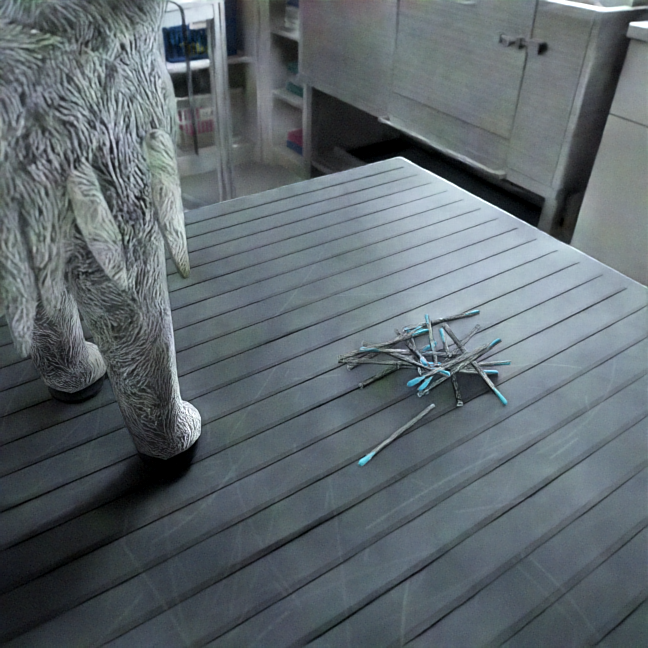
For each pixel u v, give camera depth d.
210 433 0.393
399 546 0.330
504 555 0.327
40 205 0.230
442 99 1.757
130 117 0.258
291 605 0.303
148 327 0.302
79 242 0.262
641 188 1.403
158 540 0.330
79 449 0.379
